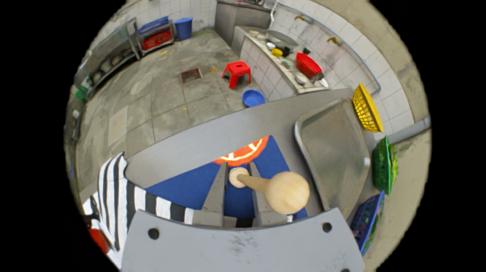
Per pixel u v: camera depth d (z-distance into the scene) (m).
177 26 0.880
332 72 0.793
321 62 0.843
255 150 0.139
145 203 0.079
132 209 0.068
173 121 0.837
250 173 0.101
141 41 0.759
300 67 0.780
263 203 0.071
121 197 0.064
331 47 0.626
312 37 0.727
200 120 0.903
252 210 0.113
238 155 0.130
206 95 0.987
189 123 0.871
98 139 0.454
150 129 0.756
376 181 0.196
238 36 1.016
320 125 0.189
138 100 0.777
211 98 0.991
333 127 0.202
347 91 0.326
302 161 0.155
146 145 0.709
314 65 0.847
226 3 0.731
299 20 0.677
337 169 0.171
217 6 0.909
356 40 0.334
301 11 0.551
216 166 0.120
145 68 0.895
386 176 0.144
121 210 0.054
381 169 0.175
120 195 0.065
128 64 0.821
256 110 0.161
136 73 0.837
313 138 0.174
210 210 0.061
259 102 1.094
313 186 0.148
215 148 0.131
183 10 0.730
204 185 0.112
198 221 0.050
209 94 0.998
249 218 0.106
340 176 0.169
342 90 0.302
